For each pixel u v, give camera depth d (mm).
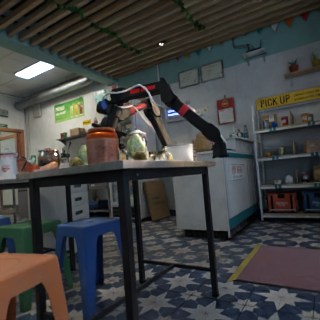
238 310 1262
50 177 1050
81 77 5608
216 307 1306
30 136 6596
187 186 2811
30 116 6595
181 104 1148
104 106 1238
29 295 1446
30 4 2777
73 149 5746
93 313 1299
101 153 902
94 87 5402
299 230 2715
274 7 3187
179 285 1602
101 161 900
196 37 3732
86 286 1300
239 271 1742
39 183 1089
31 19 3019
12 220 5516
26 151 6660
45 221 1685
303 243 2254
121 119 1410
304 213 3106
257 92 3701
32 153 6315
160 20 3341
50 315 1060
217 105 3991
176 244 2555
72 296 1568
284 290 1428
